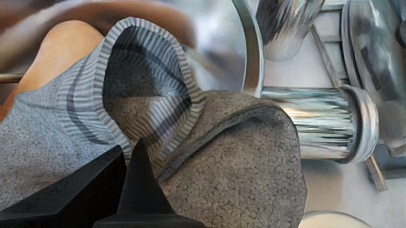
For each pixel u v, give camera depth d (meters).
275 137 0.131
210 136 0.120
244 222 0.116
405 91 0.234
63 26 0.235
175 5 0.252
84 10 0.279
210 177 0.119
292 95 0.218
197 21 0.238
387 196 0.251
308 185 0.251
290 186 0.126
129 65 0.138
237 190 0.119
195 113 0.112
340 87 0.244
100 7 0.279
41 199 0.076
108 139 0.116
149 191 0.081
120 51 0.127
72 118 0.110
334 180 0.255
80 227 0.082
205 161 0.123
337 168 0.262
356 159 0.226
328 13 0.379
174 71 0.125
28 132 0.163
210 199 0.115
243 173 0.122
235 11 0.194
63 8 0.272
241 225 0.115
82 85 0.103
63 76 0.122
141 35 0.115
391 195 0.252
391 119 0.240
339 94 0.222
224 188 0.118
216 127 0.118
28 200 0.075
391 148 0.238
